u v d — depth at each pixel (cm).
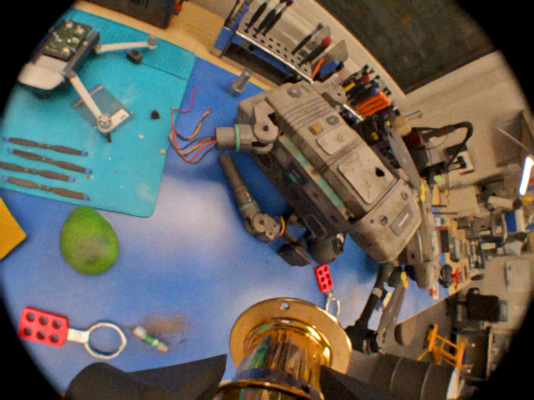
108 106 26.8
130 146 28.1
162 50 33.3
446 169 63.8
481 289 364.8
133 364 22.7
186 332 27.9
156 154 30.2
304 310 14.2
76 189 23.0
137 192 27.7
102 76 26.6
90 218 19.2
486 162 95.6
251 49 38.5
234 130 25.2
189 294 29.4
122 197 26.4
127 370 22.1
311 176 27.1
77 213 19.4
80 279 21.6
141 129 29.4
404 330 125.9
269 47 39.5
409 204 26.7
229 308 32.5
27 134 19.7
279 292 38.6
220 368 8.9
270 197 41.7
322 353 12.9
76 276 21.4
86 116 24.8
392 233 24.9
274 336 12.9
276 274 39.0
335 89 31.9
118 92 27.9
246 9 32.6
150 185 29.0
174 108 33.1
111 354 21.1
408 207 26.5
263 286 36.9
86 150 24.3
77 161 23.5
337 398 7.0
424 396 124.7
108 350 21.5
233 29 36.0
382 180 26.9
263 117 26.5
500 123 64.9
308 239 42.5
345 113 55.7
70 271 21.1
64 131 22.8
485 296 283.4
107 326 22.2
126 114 28.1
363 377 162.2
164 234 29.2
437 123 75.0
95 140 25.2
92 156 24.7
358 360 161.5
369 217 24.4
